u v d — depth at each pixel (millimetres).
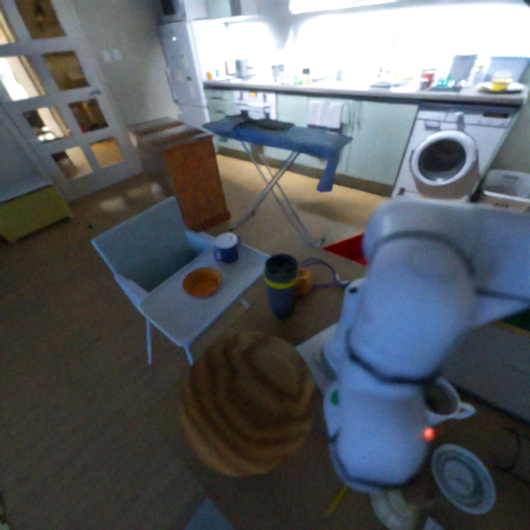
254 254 919
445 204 227
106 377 1402
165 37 2947
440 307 159
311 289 797
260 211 2518
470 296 165
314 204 2543
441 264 170
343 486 454
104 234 820
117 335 1595
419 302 162
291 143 1392
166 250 1041
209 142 1946
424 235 190
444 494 441
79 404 1308
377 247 211
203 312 749
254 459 452
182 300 787
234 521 435
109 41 2675
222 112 3150
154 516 984
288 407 536
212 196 2226
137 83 3024
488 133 1789
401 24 2117
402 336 176
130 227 877
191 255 1167
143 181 3240
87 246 2307
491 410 526
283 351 585
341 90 2167
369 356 211
